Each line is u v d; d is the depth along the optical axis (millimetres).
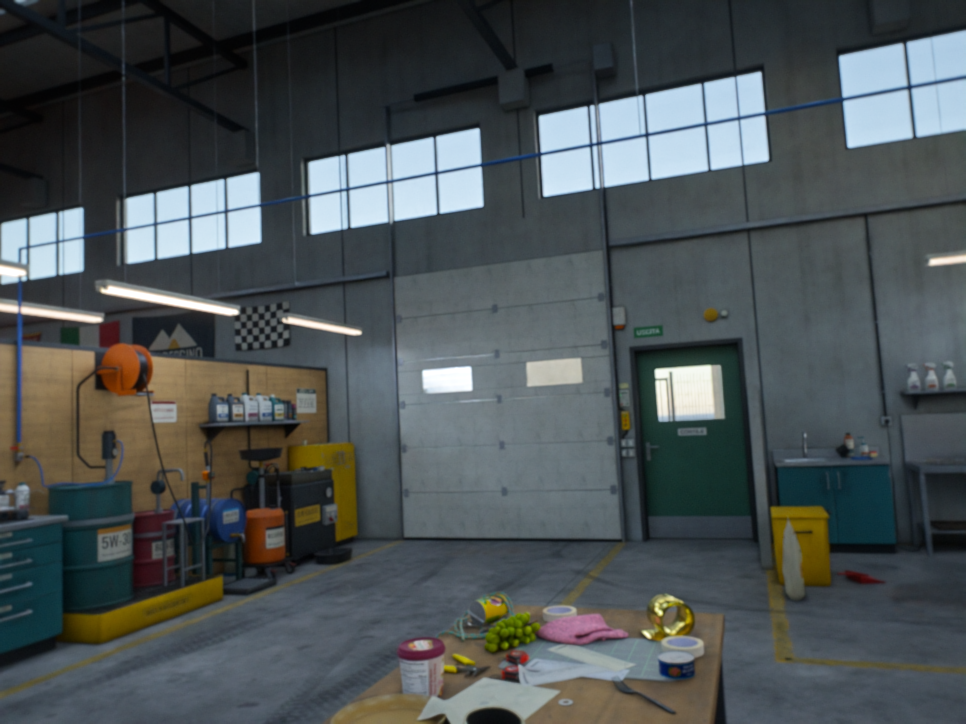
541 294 8240
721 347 7735
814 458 7095
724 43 7769
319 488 7753
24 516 4732
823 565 5447
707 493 7693
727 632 4458
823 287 7281
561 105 8411
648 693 1594
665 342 7790
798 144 7447
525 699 1595
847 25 7355
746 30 7698
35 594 4697
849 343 7167
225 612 5596
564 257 8173
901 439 6958
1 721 3627
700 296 7693
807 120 7431
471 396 8461
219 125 10102
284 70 9772
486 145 8666
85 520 5127
